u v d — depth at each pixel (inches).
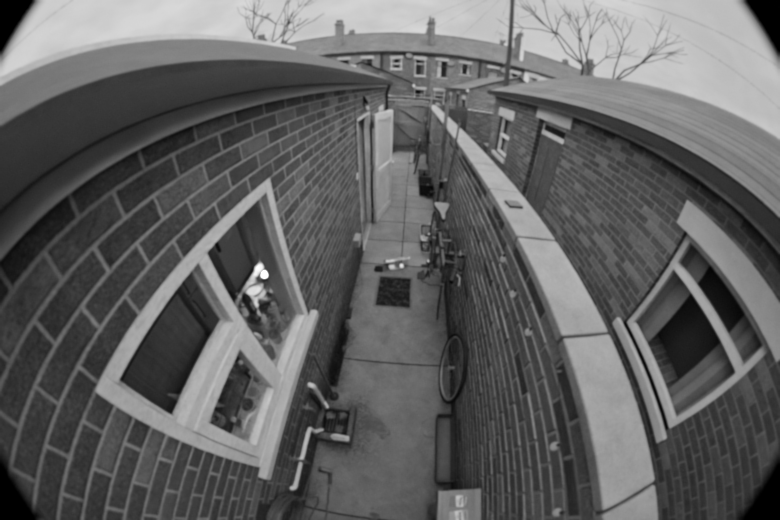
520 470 28.31
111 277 13.10
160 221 19.25
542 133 128.31
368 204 177.30
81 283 9.59
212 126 24.62
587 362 23.80
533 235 46.06
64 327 7.25
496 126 203.09
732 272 18.74
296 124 49.28
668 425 29.32
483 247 70.32
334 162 81.86
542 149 128.99
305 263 64.73
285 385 51.58
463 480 52.22
